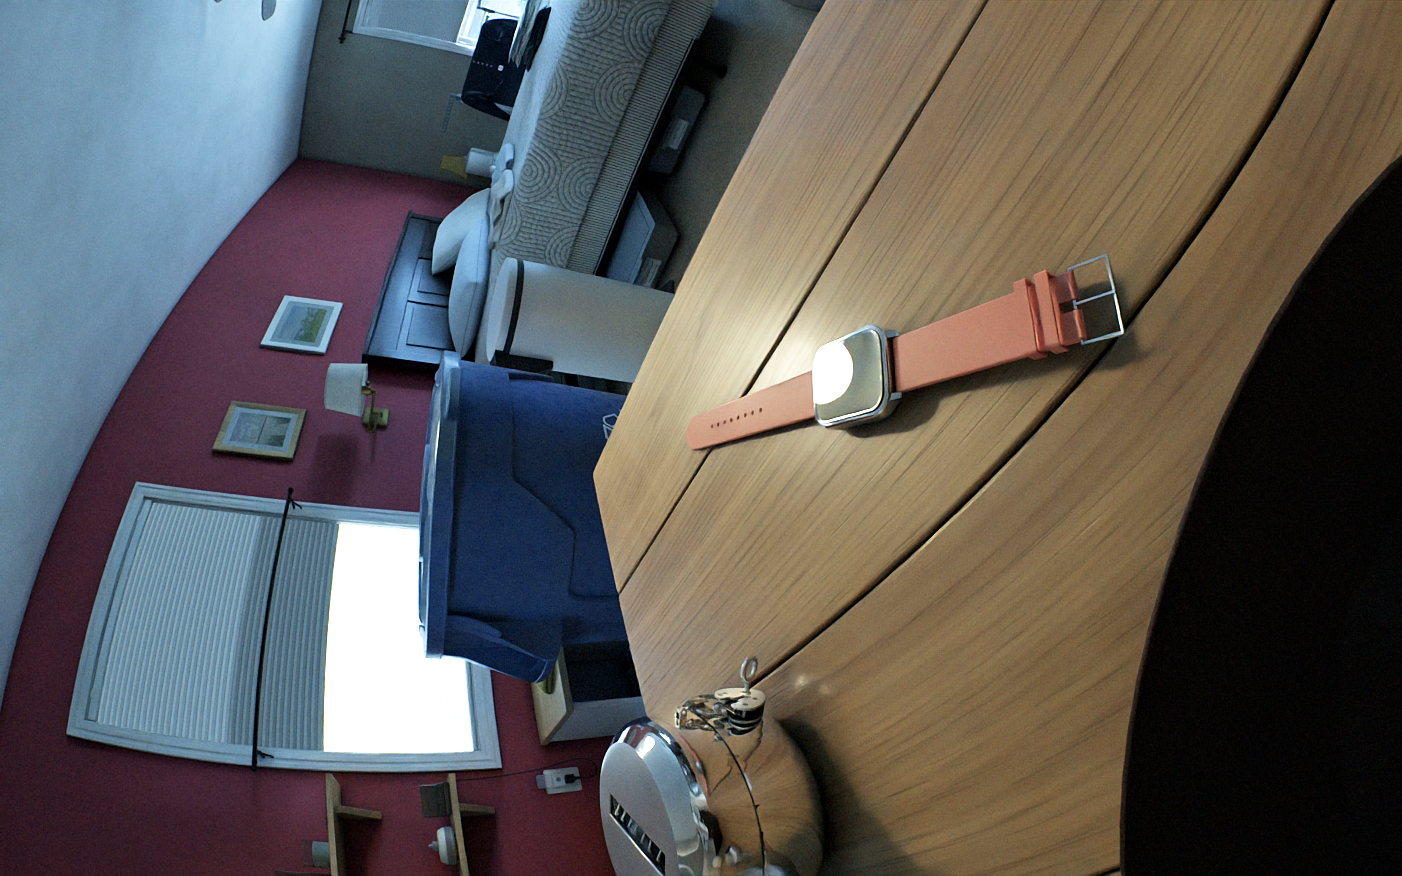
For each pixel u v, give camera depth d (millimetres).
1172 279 103
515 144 2540
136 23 980
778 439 246
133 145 1297
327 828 1036
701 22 1699
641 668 346
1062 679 119
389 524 1963
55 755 719
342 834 1118
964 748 141
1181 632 66
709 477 295
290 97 2975
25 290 861
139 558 1311
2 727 622
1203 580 65
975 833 129
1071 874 98
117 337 1536
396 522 1975
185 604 1326
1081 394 126
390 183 3892
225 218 2501
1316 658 59
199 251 2242
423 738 1486
